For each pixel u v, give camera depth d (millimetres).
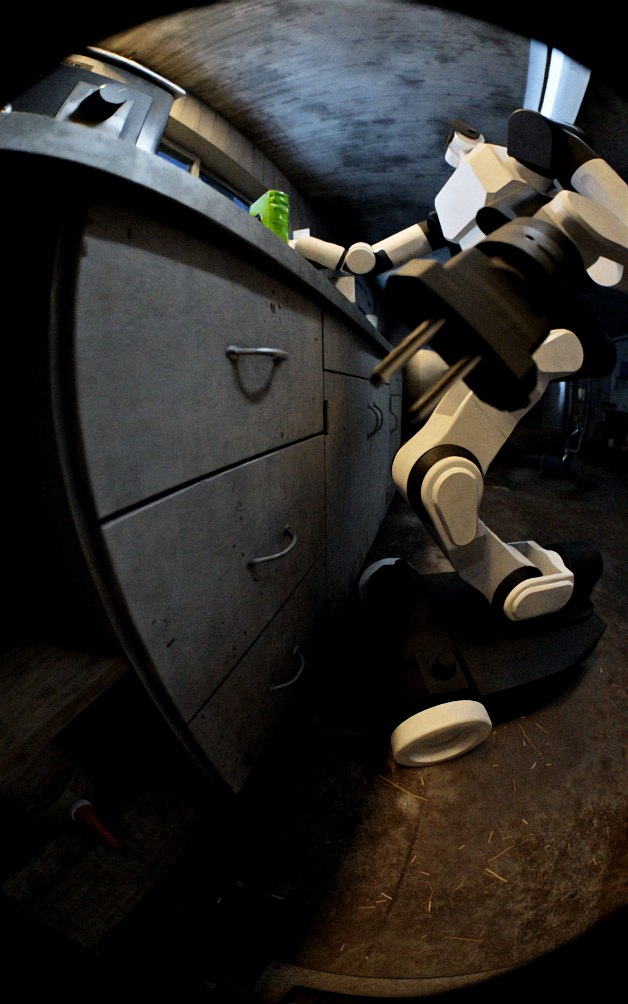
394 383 1467
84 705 170
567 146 112
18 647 190
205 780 342
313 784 448
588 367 426
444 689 456
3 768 77
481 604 730
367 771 471
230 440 313
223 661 331
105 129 72
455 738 450
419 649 582
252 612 390
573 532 1422
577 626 576
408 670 529
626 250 107
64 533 190
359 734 562
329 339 554
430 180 1173
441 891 185
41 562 253
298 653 541
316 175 1234
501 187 256
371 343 908
